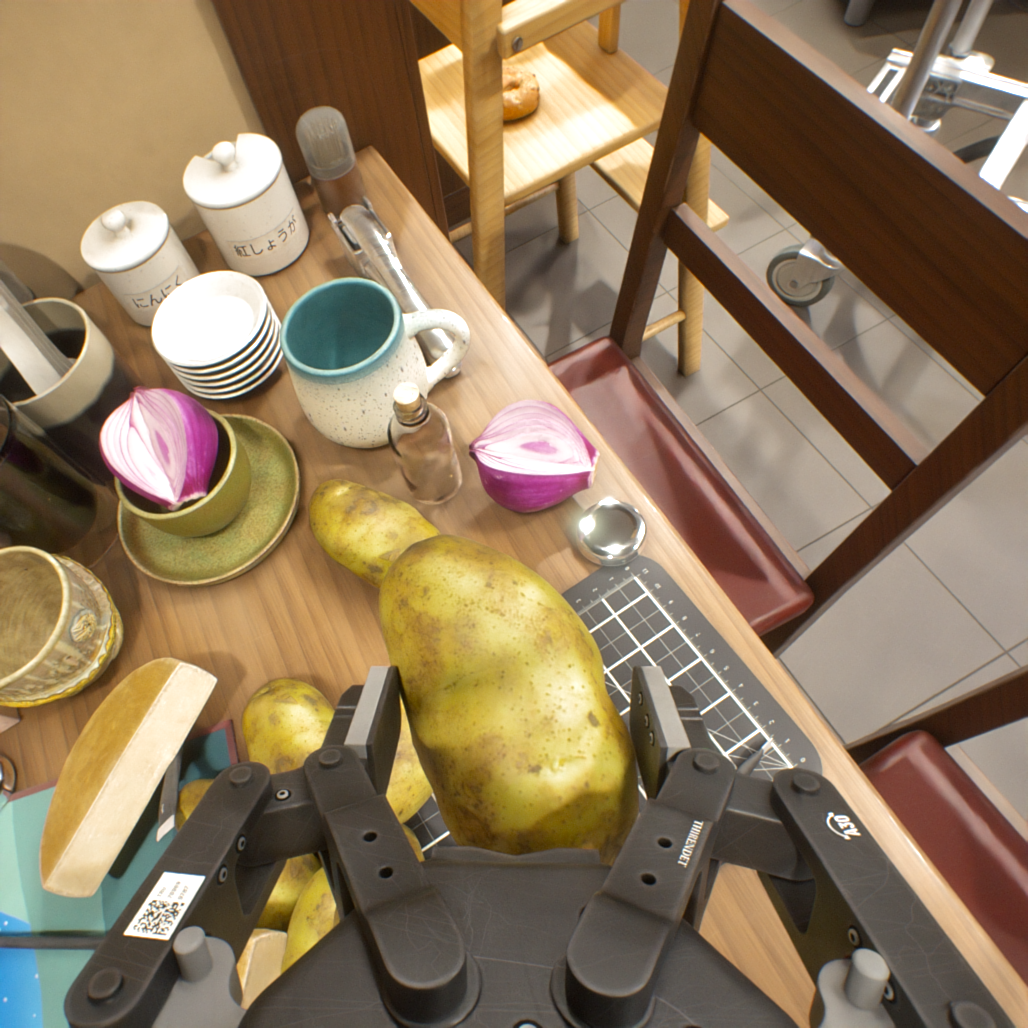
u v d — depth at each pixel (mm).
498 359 519
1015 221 409
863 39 1628
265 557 476
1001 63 1535
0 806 433
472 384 513
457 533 468
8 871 420
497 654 175
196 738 435
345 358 512
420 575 183
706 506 748
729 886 364
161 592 484
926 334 491
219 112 570
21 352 447
